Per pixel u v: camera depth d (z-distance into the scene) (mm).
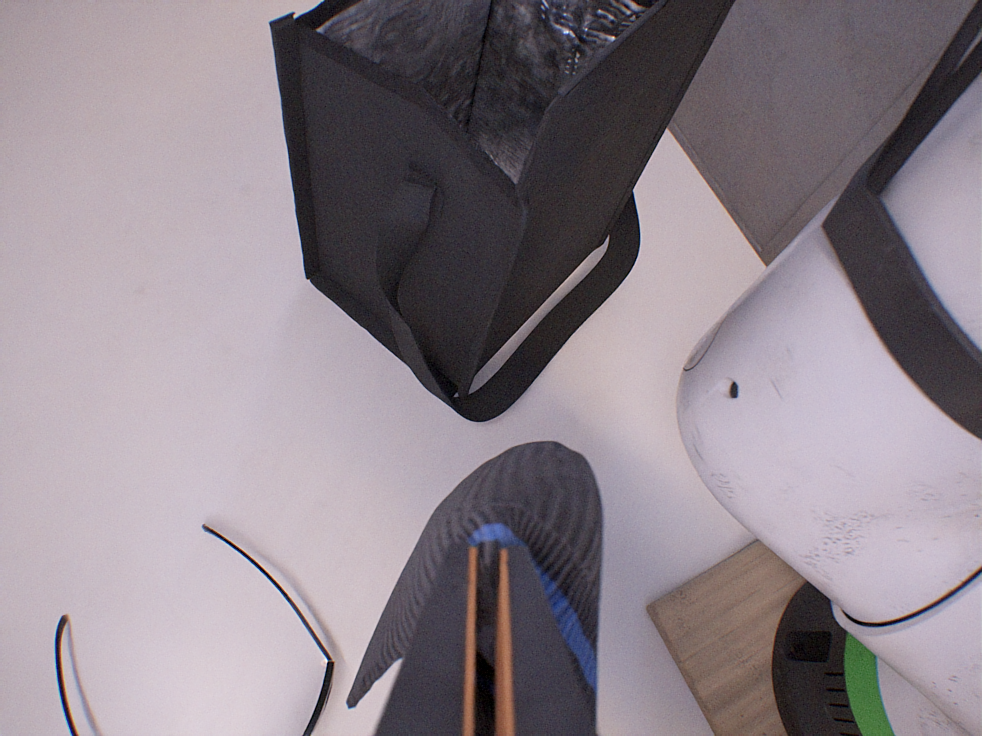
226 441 473
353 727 417
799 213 1238
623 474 506
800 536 283
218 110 577
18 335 478
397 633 201
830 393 229
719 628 458
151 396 476
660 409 531
